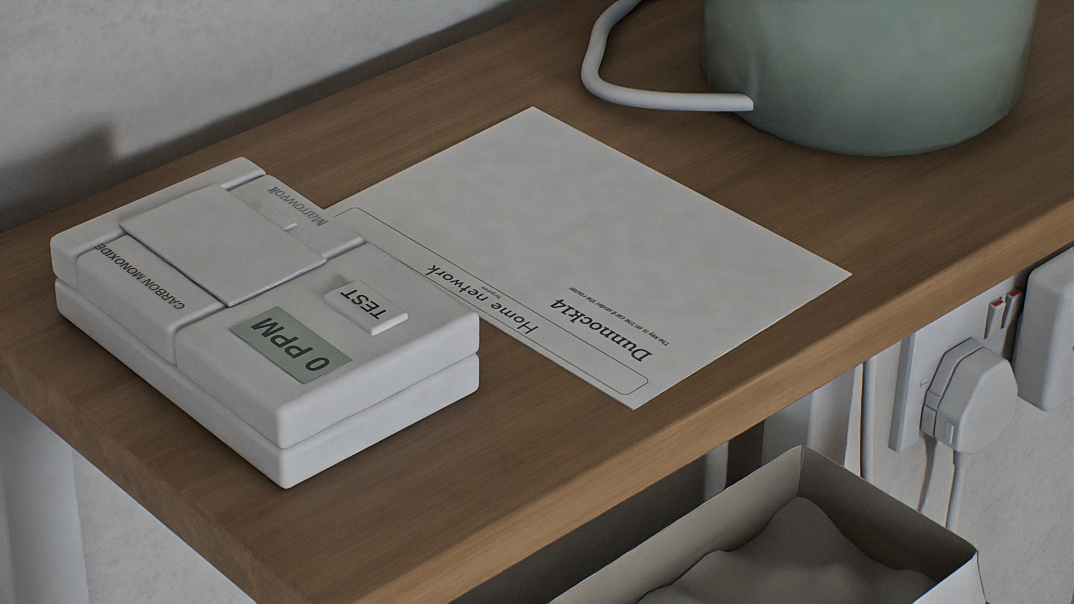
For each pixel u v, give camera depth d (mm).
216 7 873
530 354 776
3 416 819
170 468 726
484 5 967
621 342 781
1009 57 870
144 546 972
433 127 887
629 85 914
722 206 846
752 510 1155
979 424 1325
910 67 849
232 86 895
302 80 918
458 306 744
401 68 921
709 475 1232
